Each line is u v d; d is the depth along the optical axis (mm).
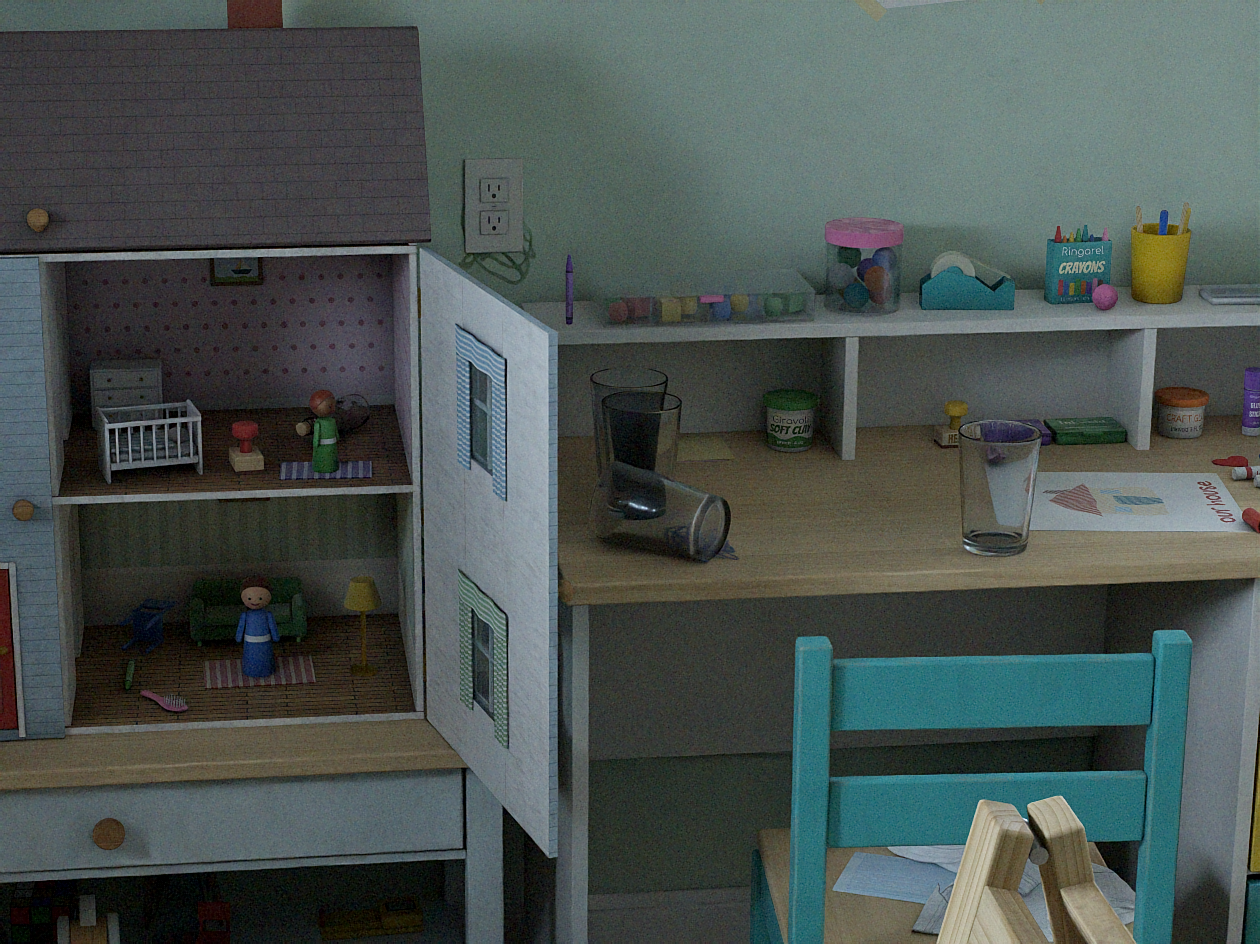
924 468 3287
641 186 3357
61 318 3148
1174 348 3475
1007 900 1369
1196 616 3216
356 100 3007
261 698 3149
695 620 3481
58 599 3024
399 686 3187
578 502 3154
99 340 3268
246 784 3034
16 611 3003
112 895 3531
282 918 3474
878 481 3237
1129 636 3465
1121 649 3498
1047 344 3450
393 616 3407
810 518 3104
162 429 3232
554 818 2760
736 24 3315
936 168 3401
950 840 2686
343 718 3105
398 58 3032
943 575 2942
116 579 3356
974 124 3391
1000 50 3369
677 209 3372
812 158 3376
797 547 3009
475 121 3307
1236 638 3088
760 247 3400
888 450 3356
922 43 3353
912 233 3421
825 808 2658
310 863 3080
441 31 3270
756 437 3405
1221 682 3140
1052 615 3546
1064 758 3659
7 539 2981
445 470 2955
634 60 3311
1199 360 3484
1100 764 3602
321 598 3399
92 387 3210
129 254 2921
